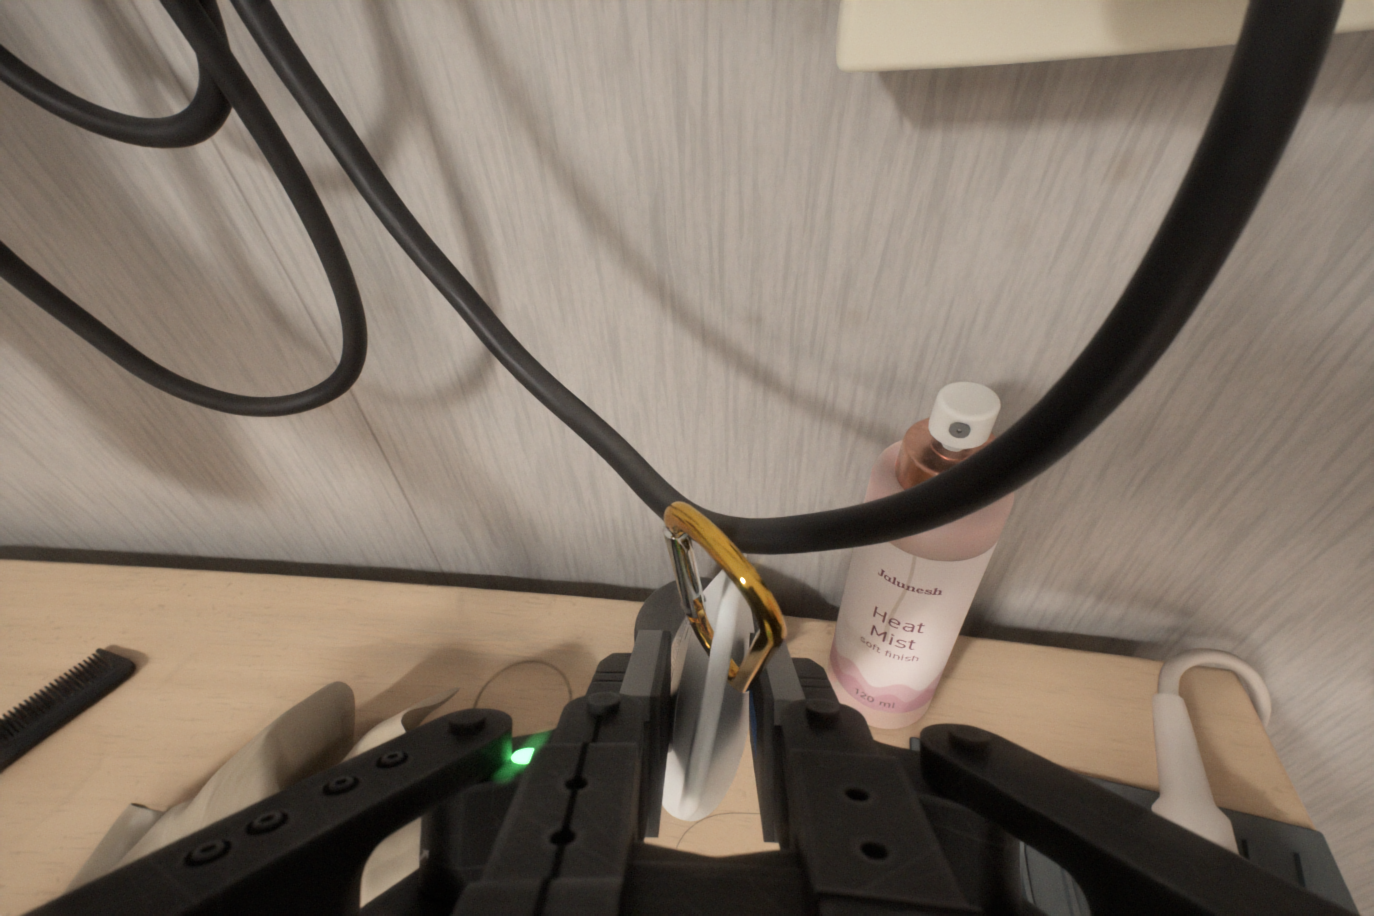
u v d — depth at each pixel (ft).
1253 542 0.933
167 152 0.749
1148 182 0.642
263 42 0.471
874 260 0.717
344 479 1.092
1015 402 0.821
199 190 0.773
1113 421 0.825
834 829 0.230
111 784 0.982
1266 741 0.956
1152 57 0.581
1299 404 0.784
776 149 0.653
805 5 0.578
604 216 0.721
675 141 0.660
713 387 0.861
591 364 0.861
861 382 0.827
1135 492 0.897
